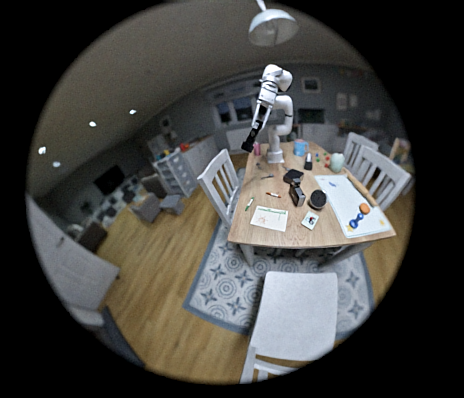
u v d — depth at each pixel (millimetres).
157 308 589
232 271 837
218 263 937
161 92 1720
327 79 975
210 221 1427
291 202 428
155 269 981
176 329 425
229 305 585
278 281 382
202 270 907
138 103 1641
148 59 592
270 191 527
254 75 1615
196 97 2360
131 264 1060
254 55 1044
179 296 703
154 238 1408
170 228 1507
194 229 1384
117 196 3418
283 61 1141
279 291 340
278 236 334
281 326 200
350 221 224
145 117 2894
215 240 1170
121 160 3792
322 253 640
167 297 695
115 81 614
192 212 1672
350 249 279
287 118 512
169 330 410
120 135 3003
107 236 1726
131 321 411
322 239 252
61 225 1020
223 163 747
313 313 185
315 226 299
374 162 247
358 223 206
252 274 763
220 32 475
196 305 620
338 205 306
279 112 2044
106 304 491
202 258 1020
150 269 984
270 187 551
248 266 835
